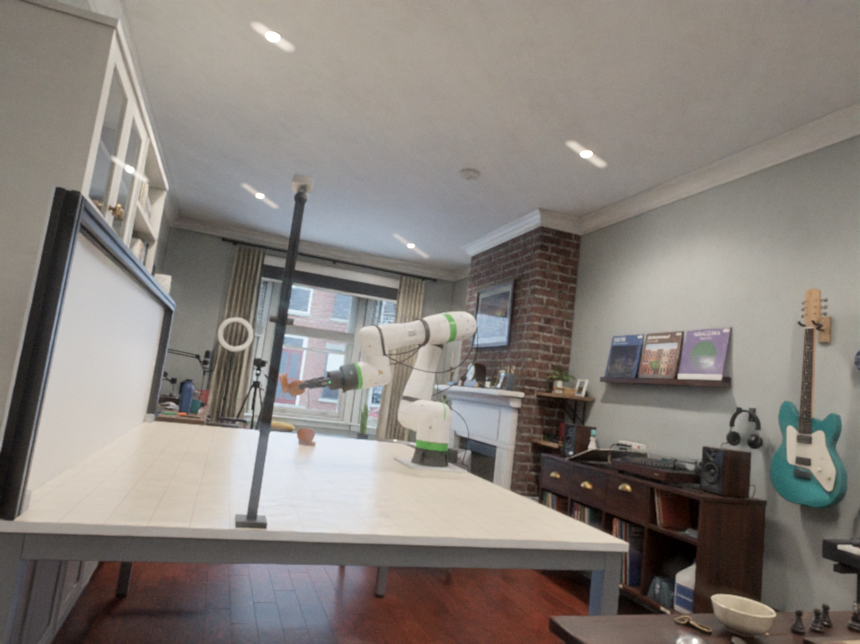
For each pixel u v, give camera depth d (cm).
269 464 188.1
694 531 274.3
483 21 232.6
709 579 258.9
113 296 162.1
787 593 261.5
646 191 383.7
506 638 267.8
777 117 276.6
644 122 296.4
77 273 123.8
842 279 260.2
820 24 211.2
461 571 361.7
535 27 232.3
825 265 268.7
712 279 331.1
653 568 290.0
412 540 118.5
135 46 283.3
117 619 239.0
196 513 115.3
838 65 232.9
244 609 264.4
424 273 703.6
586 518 339.8
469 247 574.8
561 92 277.8
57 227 101.7
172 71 303.3
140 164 221.8
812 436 250.4
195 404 407.9
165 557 104.1
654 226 384.9
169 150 418.0
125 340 190.5
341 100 312.3
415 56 262.7
